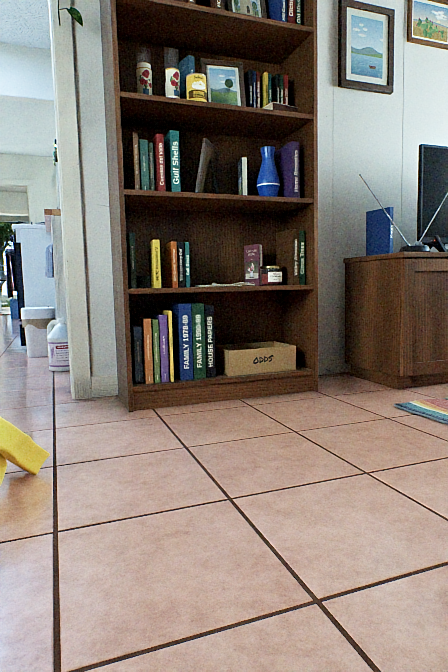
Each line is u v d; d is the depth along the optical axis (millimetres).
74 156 1798
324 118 2173
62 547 798
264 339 2133
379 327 1985
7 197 9382
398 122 2316
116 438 1376
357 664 538
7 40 3746
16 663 551
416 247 1895
